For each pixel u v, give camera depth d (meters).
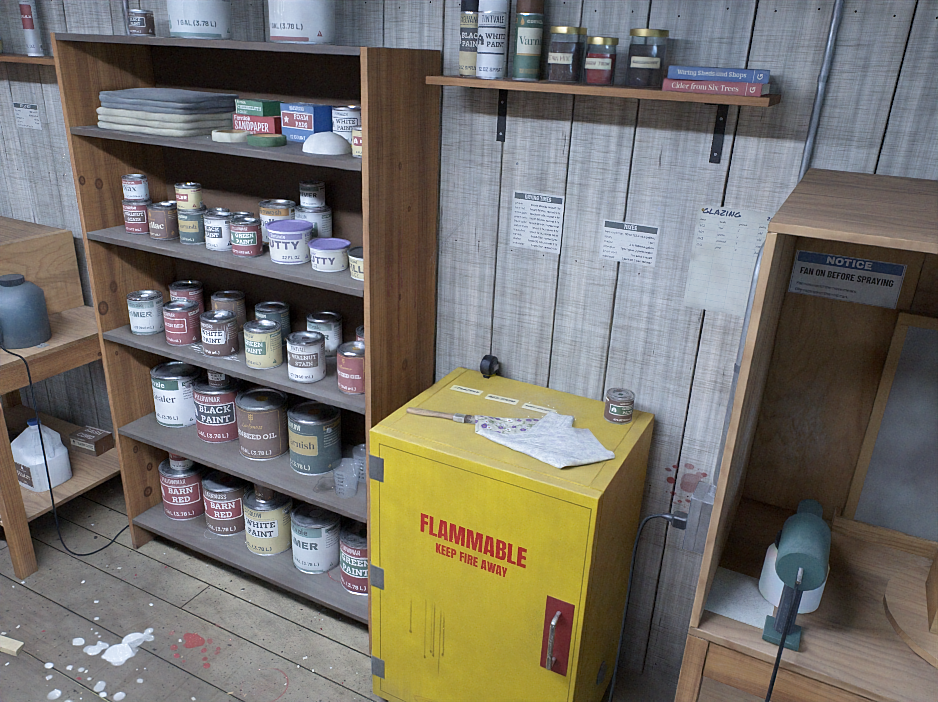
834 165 1.650
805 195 1.285
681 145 1.785
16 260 2.683
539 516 1.697
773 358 1.611
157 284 2.645
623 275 1.957
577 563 1.690
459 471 1.762
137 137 2.112
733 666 1.331
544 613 1.784
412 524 1.890
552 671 1.833
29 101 2.814
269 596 2.617
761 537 1.602
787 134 1.673
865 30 1.544
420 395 2.046
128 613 2.511
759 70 1.498
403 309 2.080
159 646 2.381
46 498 2.732
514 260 2.090
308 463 2.373
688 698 1.395
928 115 1.541
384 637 2.083
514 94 1.934
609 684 2.311
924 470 1.519
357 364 2.088
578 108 1.869
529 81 1.755
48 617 2.478
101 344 2.504
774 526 1.642
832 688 1.255
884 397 1.507
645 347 1.994
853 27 1.552
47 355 2.547
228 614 2.527
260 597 2.610
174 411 2.619
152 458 2.796
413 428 1.868
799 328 1.566
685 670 1.377
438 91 2.000
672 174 1.816
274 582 2.490
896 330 1.457
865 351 1.521
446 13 1.948
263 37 2.235
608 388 2.084
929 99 1.532
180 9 1.992
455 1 1.926
